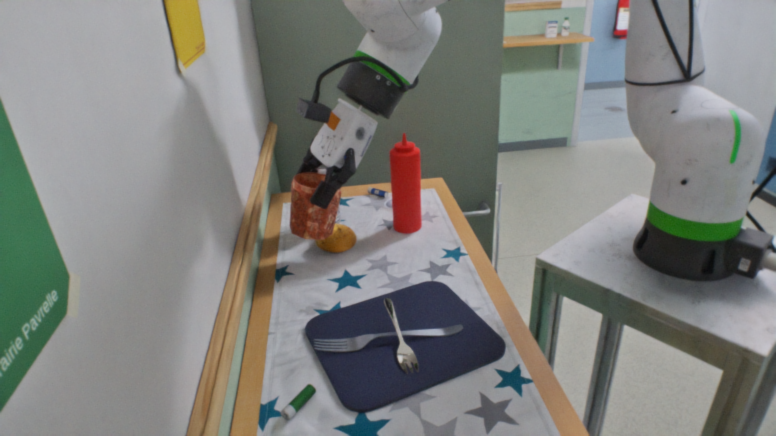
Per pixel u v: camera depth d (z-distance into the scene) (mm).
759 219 2943
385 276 863
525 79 3855
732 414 695
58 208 283
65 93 303
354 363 675
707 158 709
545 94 3929
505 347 688
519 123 4010
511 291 2455
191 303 508
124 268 361
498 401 614
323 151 838
